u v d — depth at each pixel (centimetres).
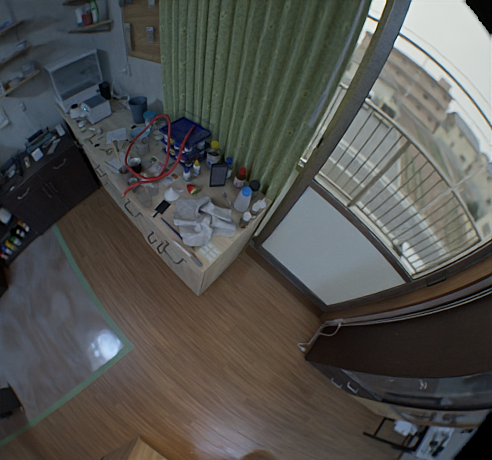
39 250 136.8
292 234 112.7
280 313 132.5
